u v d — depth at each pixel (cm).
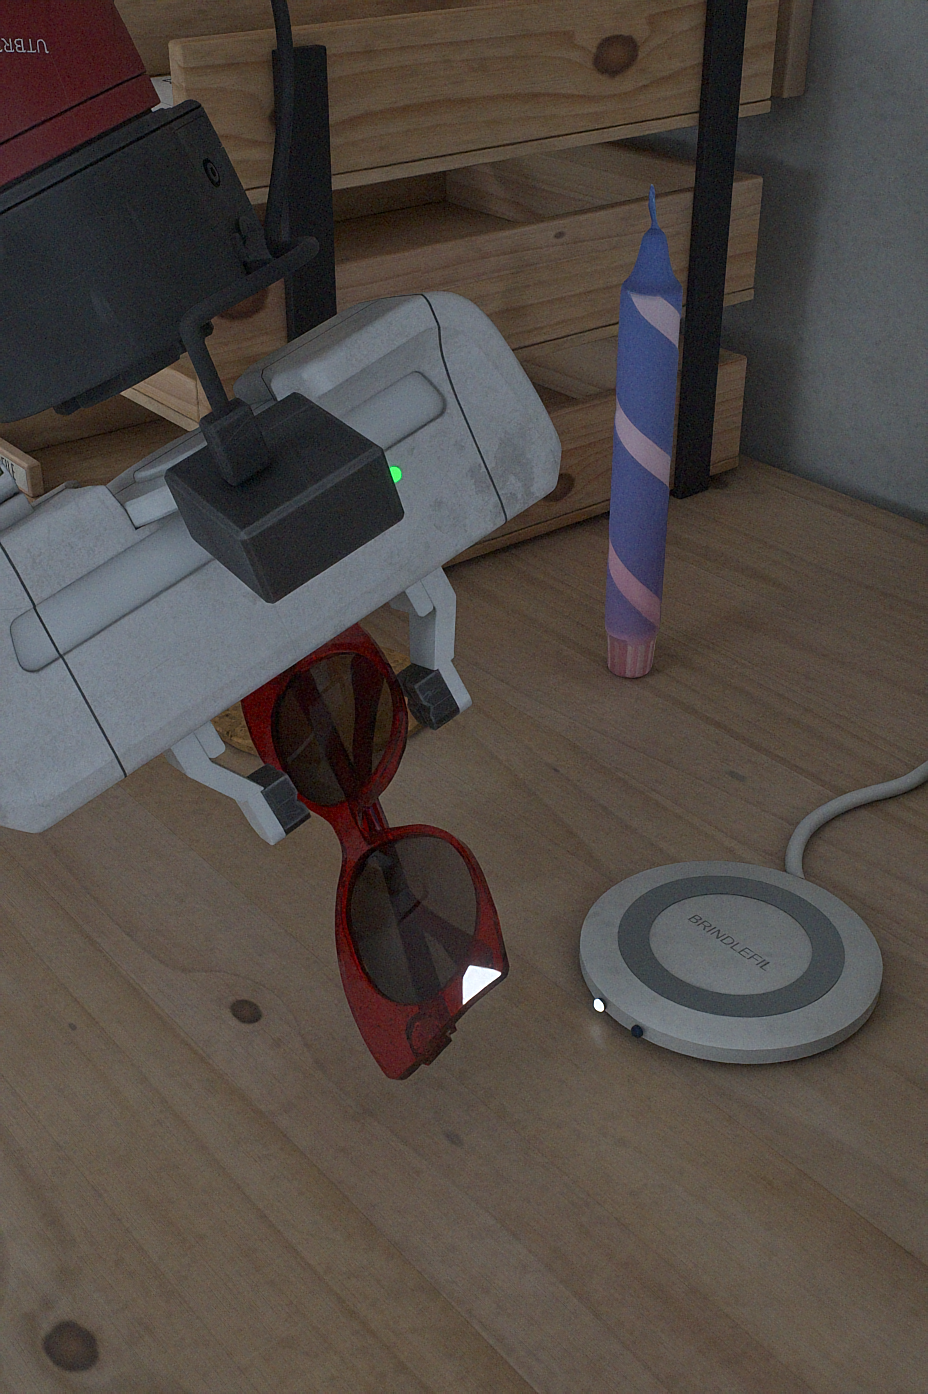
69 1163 46.2
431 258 71.1
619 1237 43.9
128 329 41.9
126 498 45.2
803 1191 45.3
